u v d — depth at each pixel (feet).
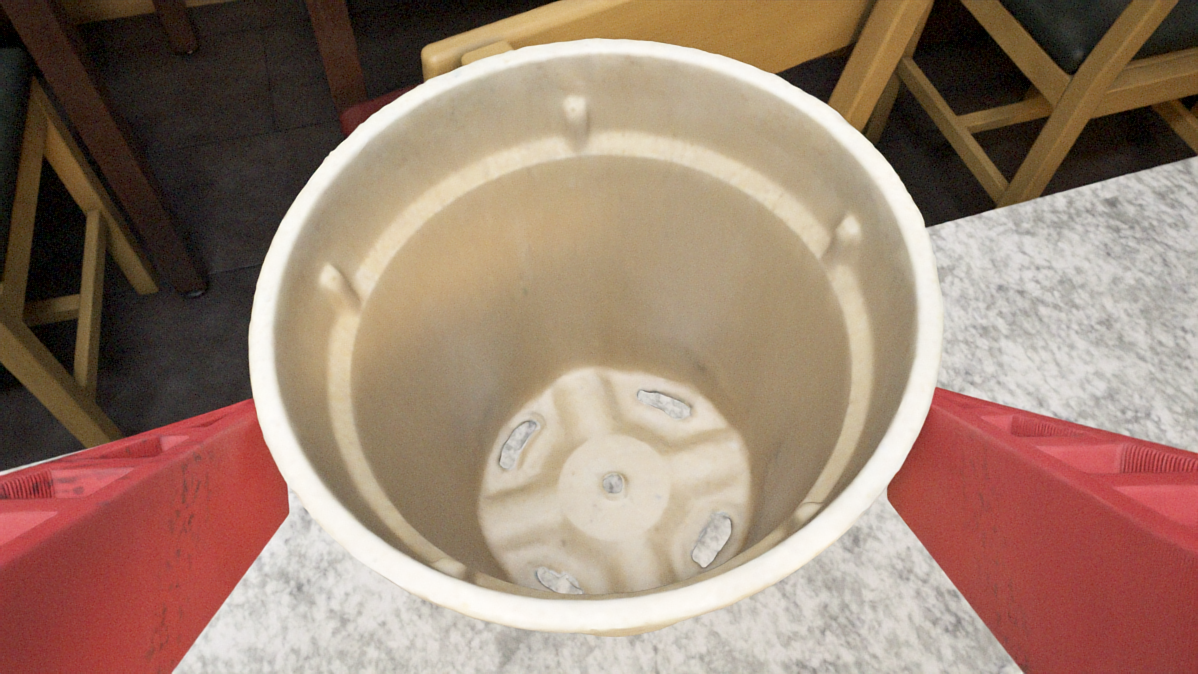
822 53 2.434
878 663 1.366
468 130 0.494
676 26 2.011
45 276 4.650
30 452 4.094
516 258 0.572
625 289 0.613
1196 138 4.439
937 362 0.369
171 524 0.306
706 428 0.659
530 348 0.642
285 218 0.434
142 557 0.285
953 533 0.344
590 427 0.657
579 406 0.666
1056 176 5.135
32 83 3.526
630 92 0.492
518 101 0.494
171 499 0.306
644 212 0.552
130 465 0.309
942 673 1.359
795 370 0.528
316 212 0.441
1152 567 0.222
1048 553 0.272
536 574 0.613
